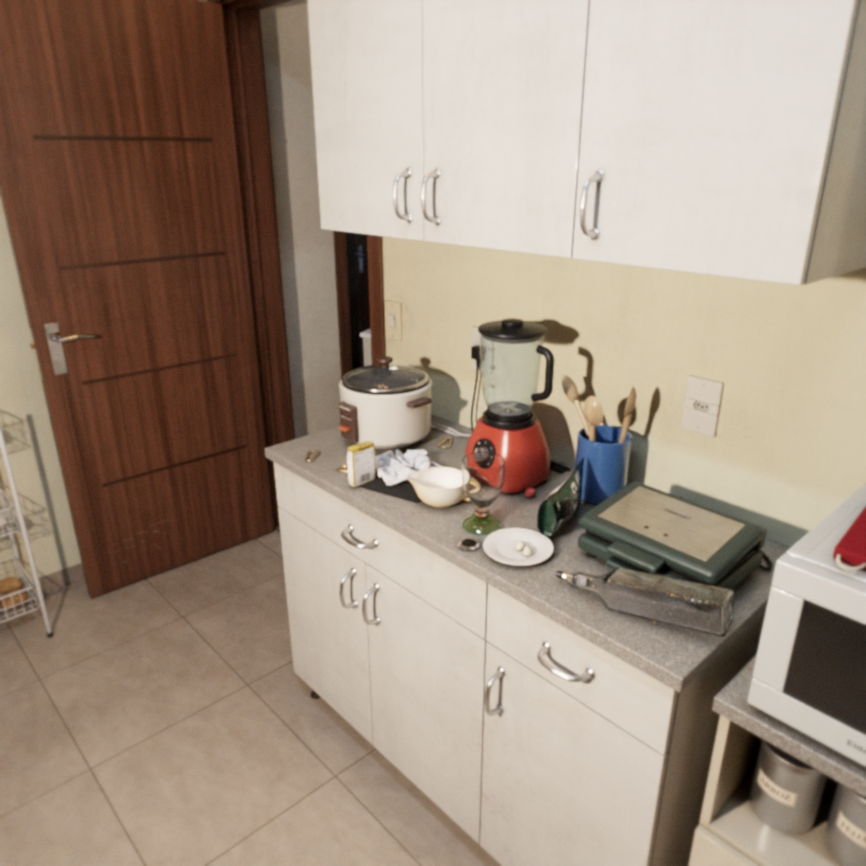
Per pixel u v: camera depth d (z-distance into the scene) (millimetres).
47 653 2399
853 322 1223
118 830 1765
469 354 1958
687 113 1038
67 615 2599
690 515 1308
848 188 1005
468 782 1581
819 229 972
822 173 931
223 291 2690
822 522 1061
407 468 1666
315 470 1746
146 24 2265
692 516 1305
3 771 1937
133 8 2229
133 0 2222
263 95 2628
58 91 2159
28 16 2058
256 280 2815
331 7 1556
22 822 1787
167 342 2602
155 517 2766
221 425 2843
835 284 1229
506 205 1334
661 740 1123
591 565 1335
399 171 1529
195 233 2557
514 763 1433
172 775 1922
